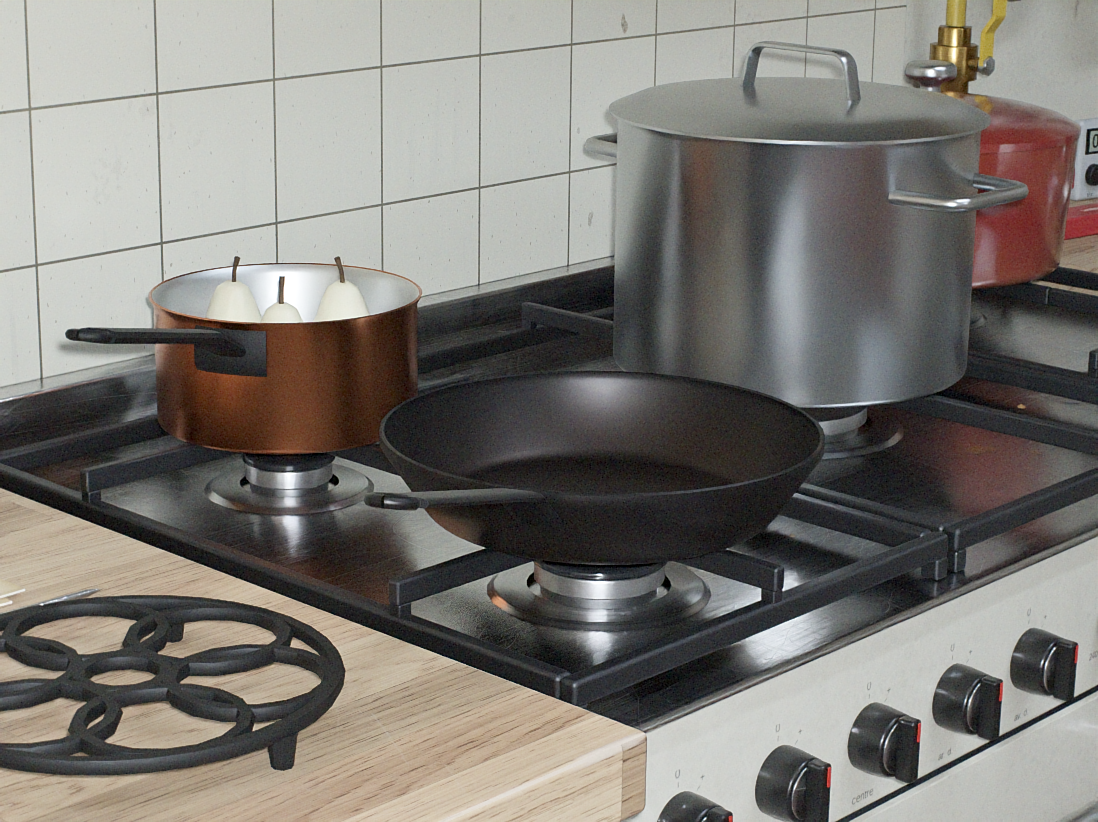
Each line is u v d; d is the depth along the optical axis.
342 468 1.504
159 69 1.546
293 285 1.519
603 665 1.127
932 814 1.350
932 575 1.324
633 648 1.220
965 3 2.140
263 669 1.119
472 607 1.275
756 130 1.458
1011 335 1.883
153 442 1.565
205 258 1.606
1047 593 1.406
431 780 1.002
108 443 1.501
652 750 1.149
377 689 1.097
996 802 1.402
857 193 1.462
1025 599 1.388
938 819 1.356
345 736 1.045
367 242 1.713
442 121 1.744
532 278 1.831
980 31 2.254
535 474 1.344
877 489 1.487
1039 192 1.826
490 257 1.810
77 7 1.489
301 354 1.371
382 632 1.195
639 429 1.381
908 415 1.653
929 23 2.190
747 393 1.357
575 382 1.392
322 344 1.373
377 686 1.101
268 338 1.366
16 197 1.484
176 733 1.045
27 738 1.037
